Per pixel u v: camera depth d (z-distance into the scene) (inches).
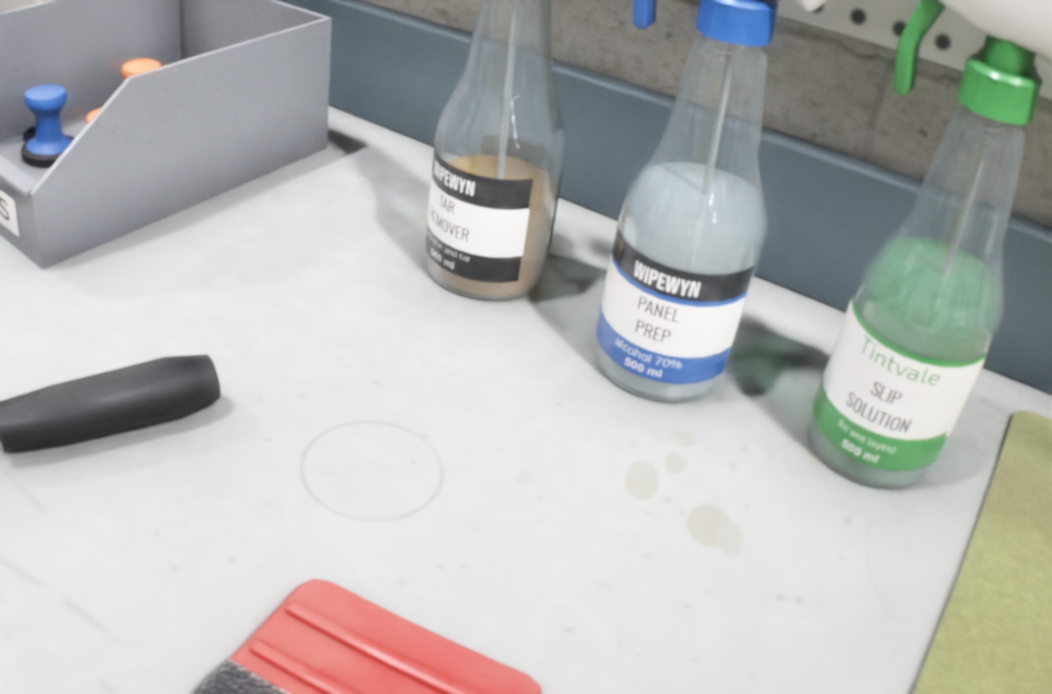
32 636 11.49
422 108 26.90
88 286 19.88
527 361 18.04
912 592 11.96
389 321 19.21
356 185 24.75
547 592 12.72
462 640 11.92
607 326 17.32
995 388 16.50
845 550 12.99
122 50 28.42
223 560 13.21
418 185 24.86
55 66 26.72
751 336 18.74
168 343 18.20
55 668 11.03
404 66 26.93
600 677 11.20
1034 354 16.22
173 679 11.09
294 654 11.33
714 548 13.35
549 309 19.72
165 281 20.23
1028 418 15.35
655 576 12.90
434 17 26.77
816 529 13.51
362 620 11.92
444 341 18.62
